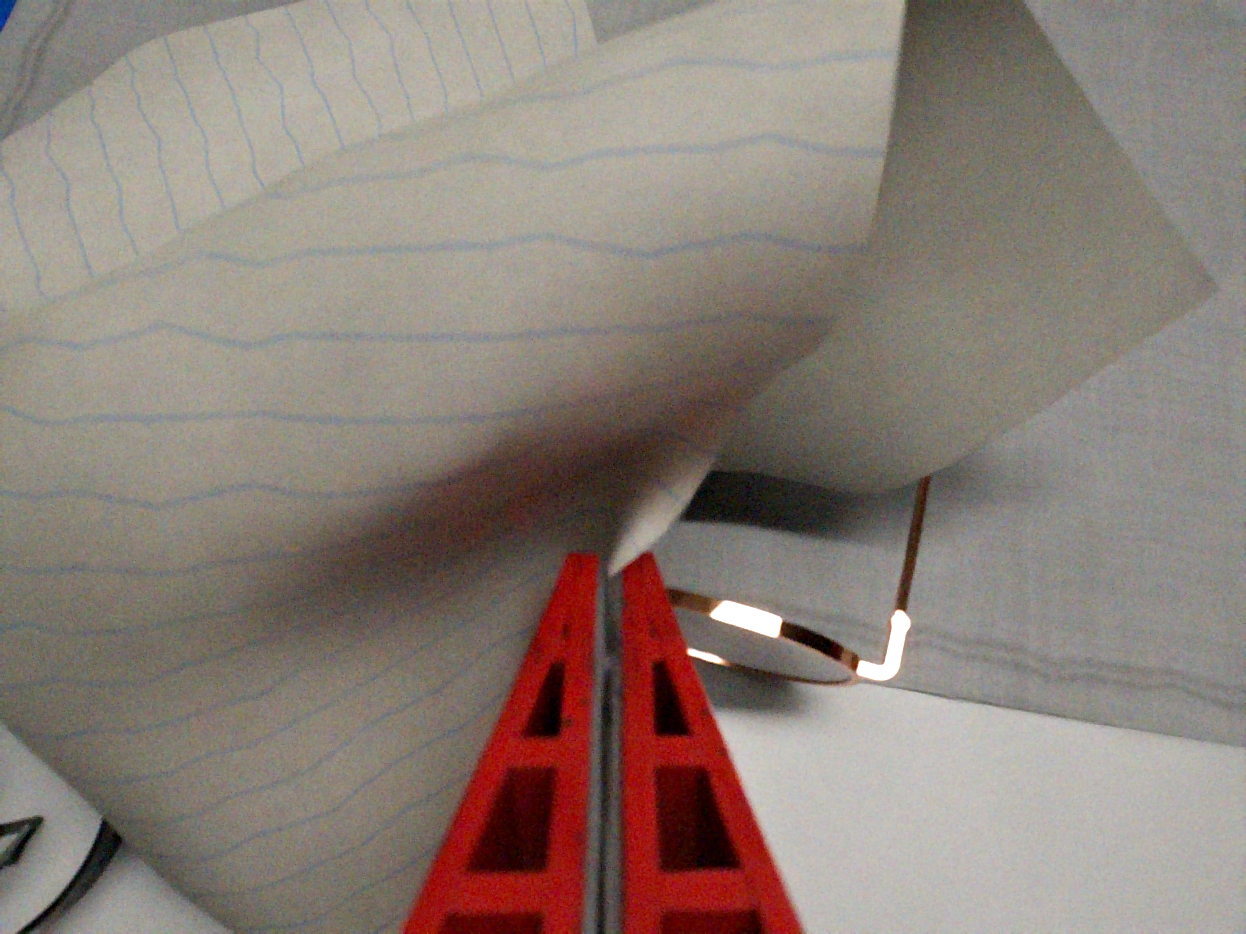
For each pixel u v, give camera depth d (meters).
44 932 0.162
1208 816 0.179
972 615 0.189
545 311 0.083
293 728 0.119
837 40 0.077
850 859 0.173
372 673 0.122
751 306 0.084
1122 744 0.183
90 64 0.225
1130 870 0.175
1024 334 0.147
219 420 0.090
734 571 0.190
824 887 0.171
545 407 0.088
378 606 0.114
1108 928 0.171
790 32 0.079
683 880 0.077
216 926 0.164
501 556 0.123
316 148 0.181
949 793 0.178
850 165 0.077
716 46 0.081
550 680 0.102
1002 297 0.143
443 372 0.086
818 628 0.187
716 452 0.114
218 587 0.098
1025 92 0.122
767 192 0.078
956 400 0.155
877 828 0.175
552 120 0.084
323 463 0.090
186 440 0.090
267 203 0.094
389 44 0.194
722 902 0.075
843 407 0.156
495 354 0.085
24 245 0.150
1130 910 0.172
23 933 0.151
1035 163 0.129
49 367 0.094
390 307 0.085
